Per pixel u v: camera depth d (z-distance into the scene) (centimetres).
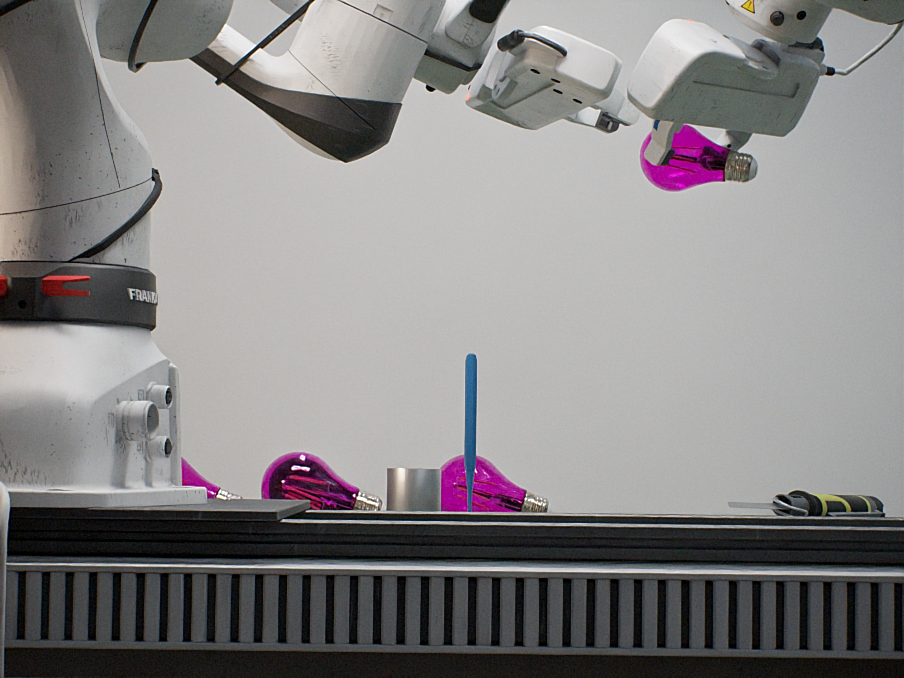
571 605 112.1
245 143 225.6
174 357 224.3
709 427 224.1
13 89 123.7
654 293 224.9
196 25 134.4
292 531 116.4
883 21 165.1
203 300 224.6
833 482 223.8
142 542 116.3
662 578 112.0
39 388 117.2
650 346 224.6
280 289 224.7
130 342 125.2
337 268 224.9
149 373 125.9
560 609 112.0
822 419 224.2
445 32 170.6
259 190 225.3
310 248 225.0
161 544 116.3
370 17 160.3
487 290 224.8
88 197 124.9
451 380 224.3
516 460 223.8
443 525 116.4
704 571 113.3
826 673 115.8
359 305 224.7
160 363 127.6
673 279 225.0
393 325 224.6
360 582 112.0
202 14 134.3
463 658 115.8
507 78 174.8
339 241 225.1
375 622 112.2
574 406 224.2
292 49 163.6
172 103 225.8
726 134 183.9
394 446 223.8
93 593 112.2
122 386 121.9
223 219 225.1
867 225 225.4
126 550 116.3
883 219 225.4
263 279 224.8
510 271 224.9
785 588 112.2
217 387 224.1
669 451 223.9
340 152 163.3
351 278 224.8
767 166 225.7
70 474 116.0
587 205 225.4
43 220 124.2
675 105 172.6
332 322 224.6
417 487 154.3
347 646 111.7
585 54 167.8
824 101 226.1
